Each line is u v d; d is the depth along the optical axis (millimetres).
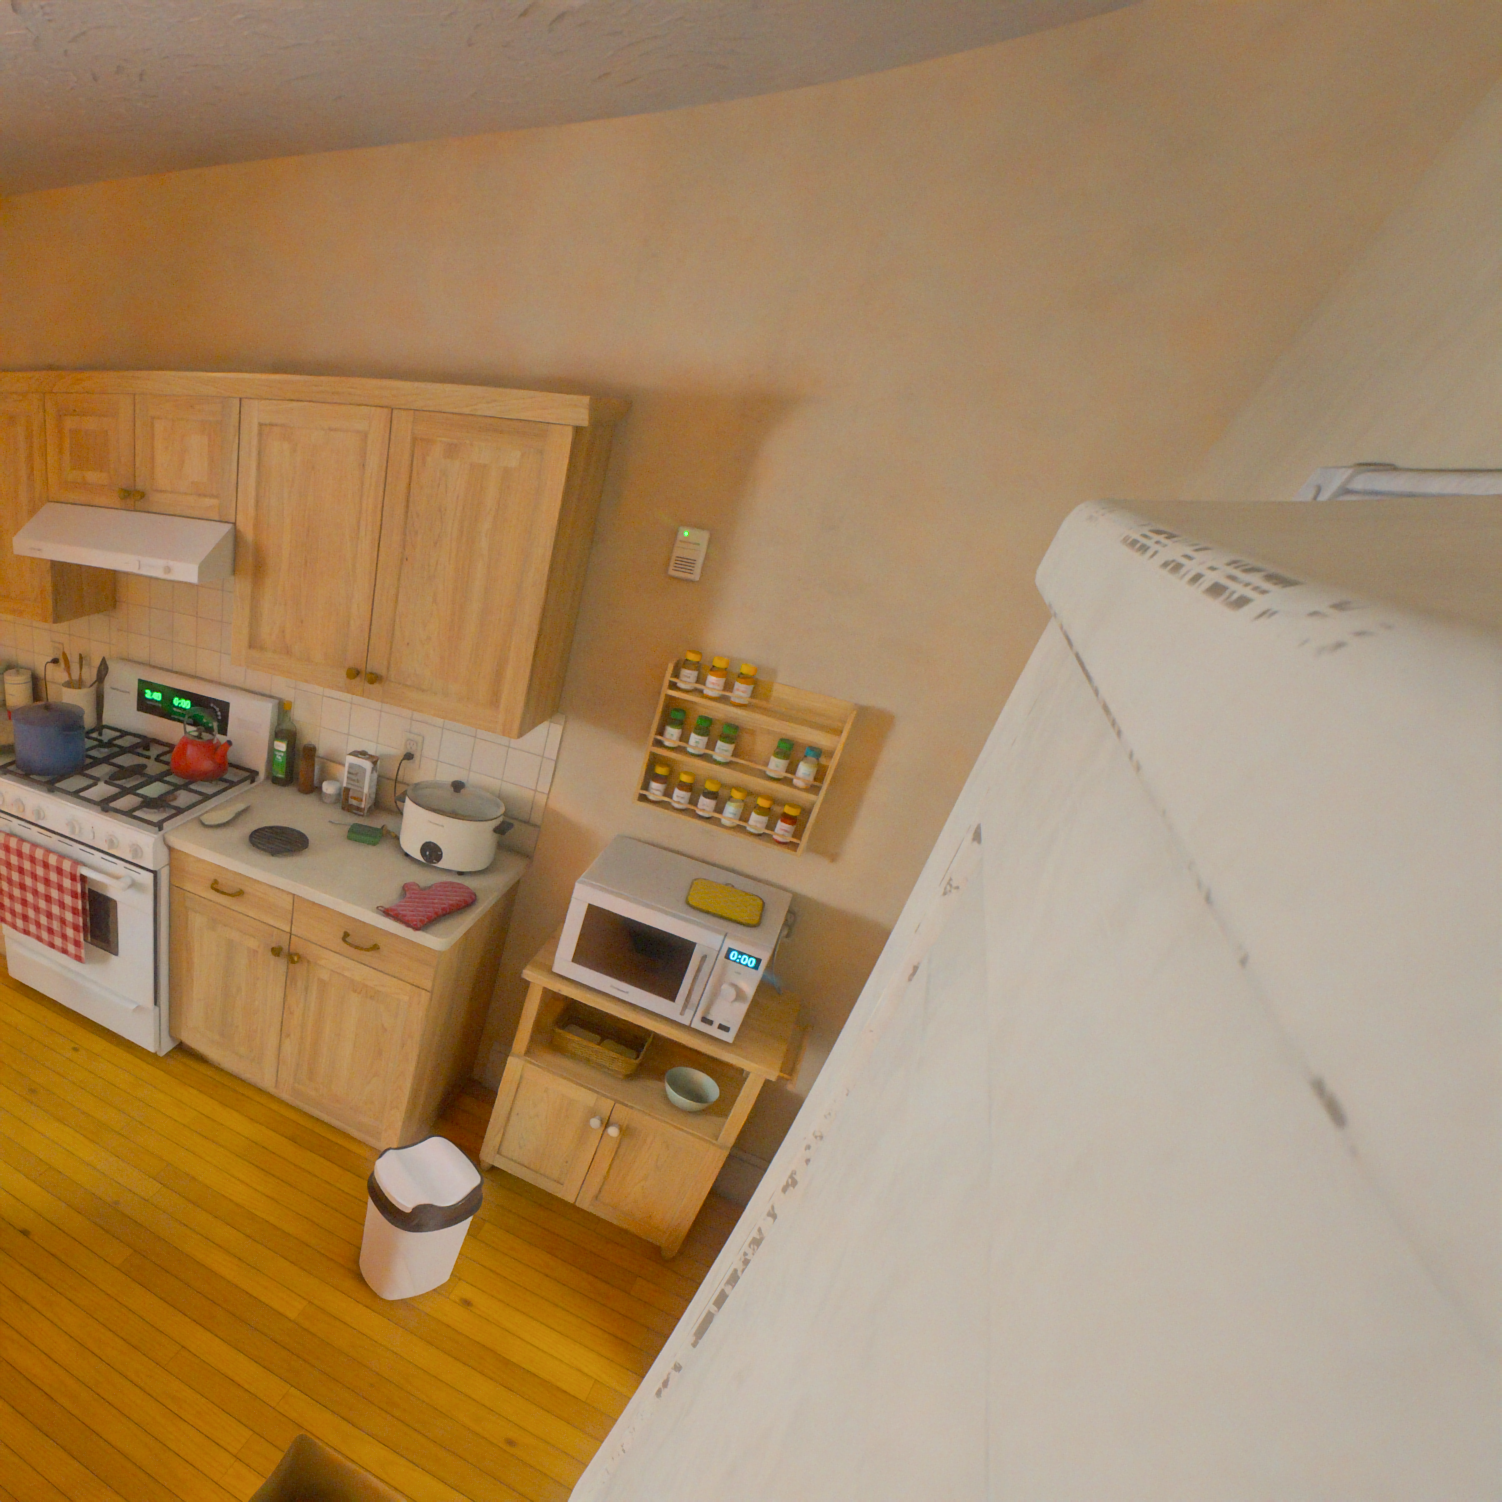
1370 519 219
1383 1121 67
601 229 1893
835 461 1835
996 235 1550
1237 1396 84
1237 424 1448
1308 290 1406
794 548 1962
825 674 2043
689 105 1702
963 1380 153
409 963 2499
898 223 1612
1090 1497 96
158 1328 2447
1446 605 107
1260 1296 87
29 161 2311
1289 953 85
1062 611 257
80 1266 2609
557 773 2605
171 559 2508
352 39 1452
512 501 2026
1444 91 1301
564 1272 2609
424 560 2230
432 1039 2689
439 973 2495
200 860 2813
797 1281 305
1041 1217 137
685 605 2174
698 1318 528
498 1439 2186
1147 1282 103
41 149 2188
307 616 2513
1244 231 1415
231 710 3136
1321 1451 74
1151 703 151
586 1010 2726
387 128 1931
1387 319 1138
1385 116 1327
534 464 1960
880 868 2154
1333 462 1044
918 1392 163
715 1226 2744
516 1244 2695
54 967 3378
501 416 1945
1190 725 131
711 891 2244
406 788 2924
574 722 2503
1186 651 146
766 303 1780
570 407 1831
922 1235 201
